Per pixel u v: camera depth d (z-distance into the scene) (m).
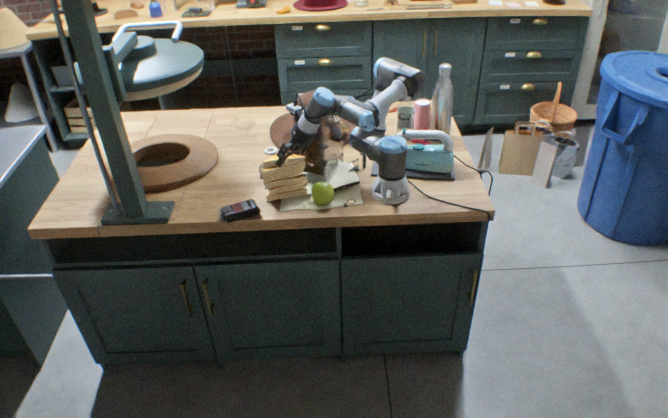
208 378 2.147
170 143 2.047
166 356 2.105
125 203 1.664
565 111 3.519
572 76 3.471
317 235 1.906
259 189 1.837
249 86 4.131
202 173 1.903
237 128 2.216
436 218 1.712
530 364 2.153
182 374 2.165
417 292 1.941
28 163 2.182
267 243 1.878
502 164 3.293
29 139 2.199
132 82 1.593
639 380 2.049
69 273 1.823
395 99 1.592
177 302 1.934
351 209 1.725
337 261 1.827
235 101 4.202
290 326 2.032
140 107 4.028
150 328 2.014
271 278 1.876
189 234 1.933
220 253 1.841
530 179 3.263
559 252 2.706
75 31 1.334
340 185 1.841
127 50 1.616
